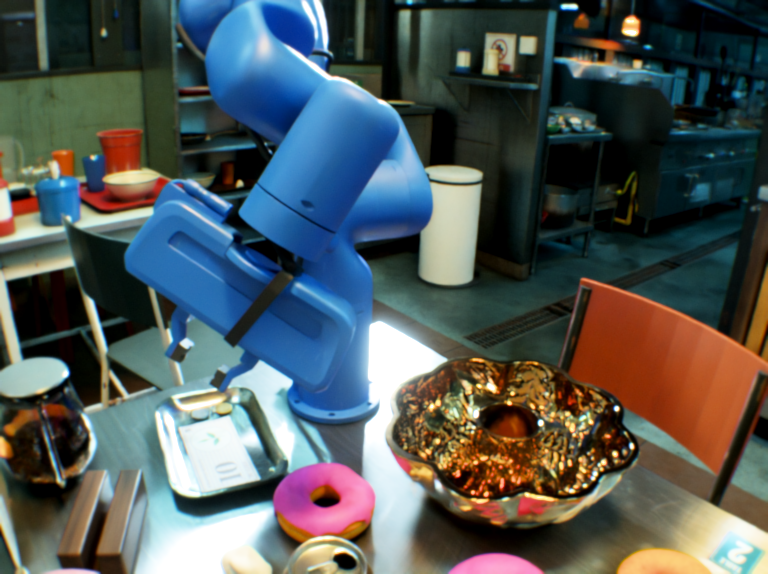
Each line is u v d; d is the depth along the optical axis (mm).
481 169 3398
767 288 1782
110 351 1510
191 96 2610
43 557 518
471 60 3254
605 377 1049
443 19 3330
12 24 4111
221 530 579
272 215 449
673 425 940
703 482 1800
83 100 2654
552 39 2884
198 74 2970
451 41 3328
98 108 2715
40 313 2469
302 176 444
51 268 1518
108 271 1212
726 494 1743
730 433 831
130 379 2233
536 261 3713
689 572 496
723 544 573
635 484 668
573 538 589
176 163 2643
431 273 3240
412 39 3557
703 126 4499
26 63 4288
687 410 915
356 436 741
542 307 3060
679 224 4804
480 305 3043
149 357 1499
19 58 4243
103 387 1540
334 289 705
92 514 516
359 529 575
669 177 4208
